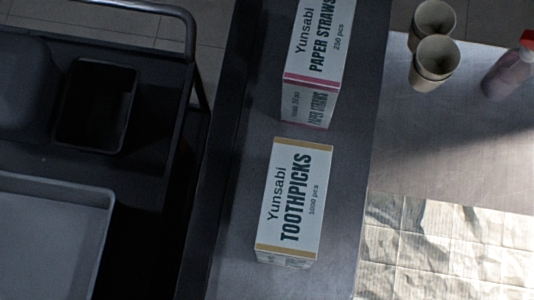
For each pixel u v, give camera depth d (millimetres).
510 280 1179
